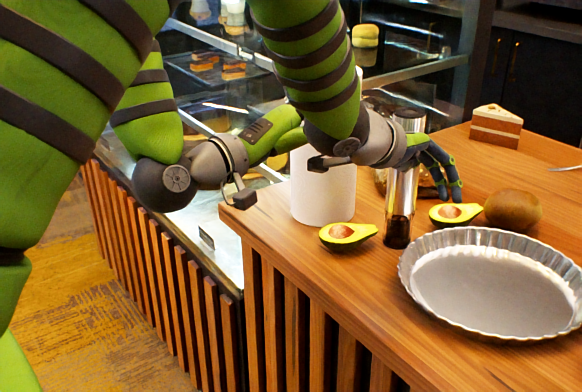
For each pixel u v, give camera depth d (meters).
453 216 1.025
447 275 0.932
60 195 0.330
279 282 1.128
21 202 0.300
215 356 1.529
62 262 2.558
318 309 1.001
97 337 2.141
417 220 1.083
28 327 2.195
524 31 2.542
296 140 0.736
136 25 0.321
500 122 1.345
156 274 1.822
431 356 0.781
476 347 0.795
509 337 0.769
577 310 0.854
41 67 0.290
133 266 1.988
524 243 0.978
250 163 0.729
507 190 1.036
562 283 0.912
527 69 2.614
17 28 0.286
